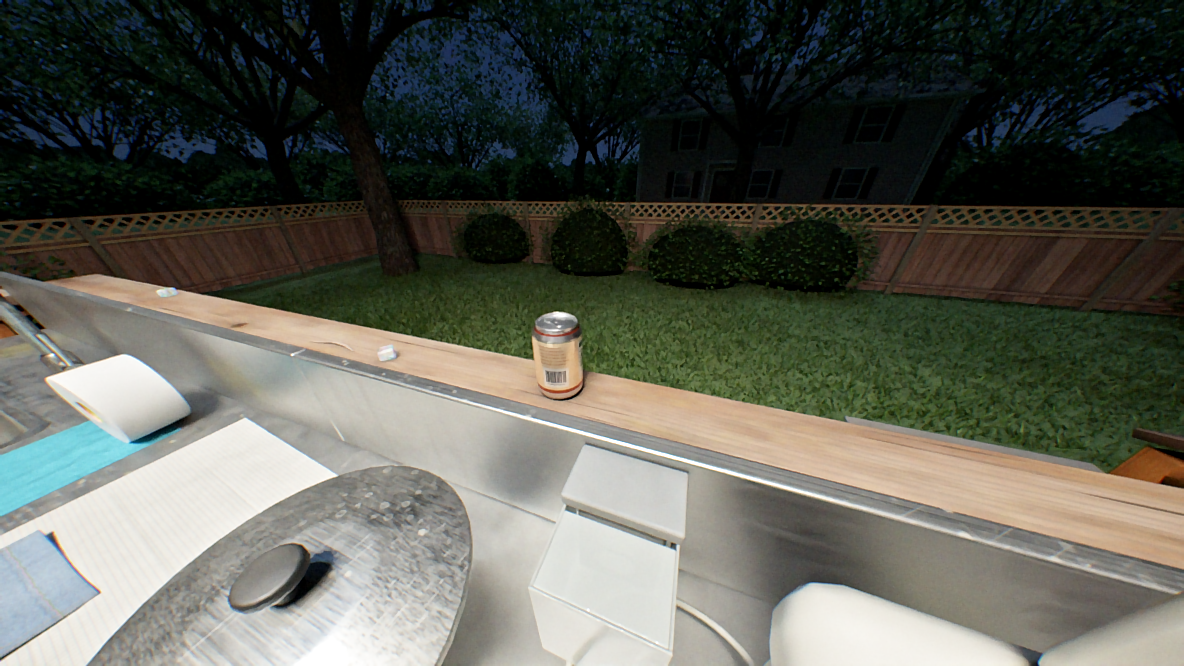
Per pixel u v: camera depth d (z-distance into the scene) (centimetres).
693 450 24.6
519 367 48.4
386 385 34.2
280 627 15.0
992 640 9.8
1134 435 99.2
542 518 36.6
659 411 38.8
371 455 45.4
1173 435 94.1
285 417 51.9
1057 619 19.0
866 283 506.8
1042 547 17.9
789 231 476.0
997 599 19.8
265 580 14.8
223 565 17.9
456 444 35.3
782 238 478.0
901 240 467.7
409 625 15.6
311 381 40.9
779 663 10.6
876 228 468.1
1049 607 18.8
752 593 29.1
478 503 38.4
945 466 31.0
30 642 27.0
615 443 25.6
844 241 445.6
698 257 470.3
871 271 468.6
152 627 15.6
